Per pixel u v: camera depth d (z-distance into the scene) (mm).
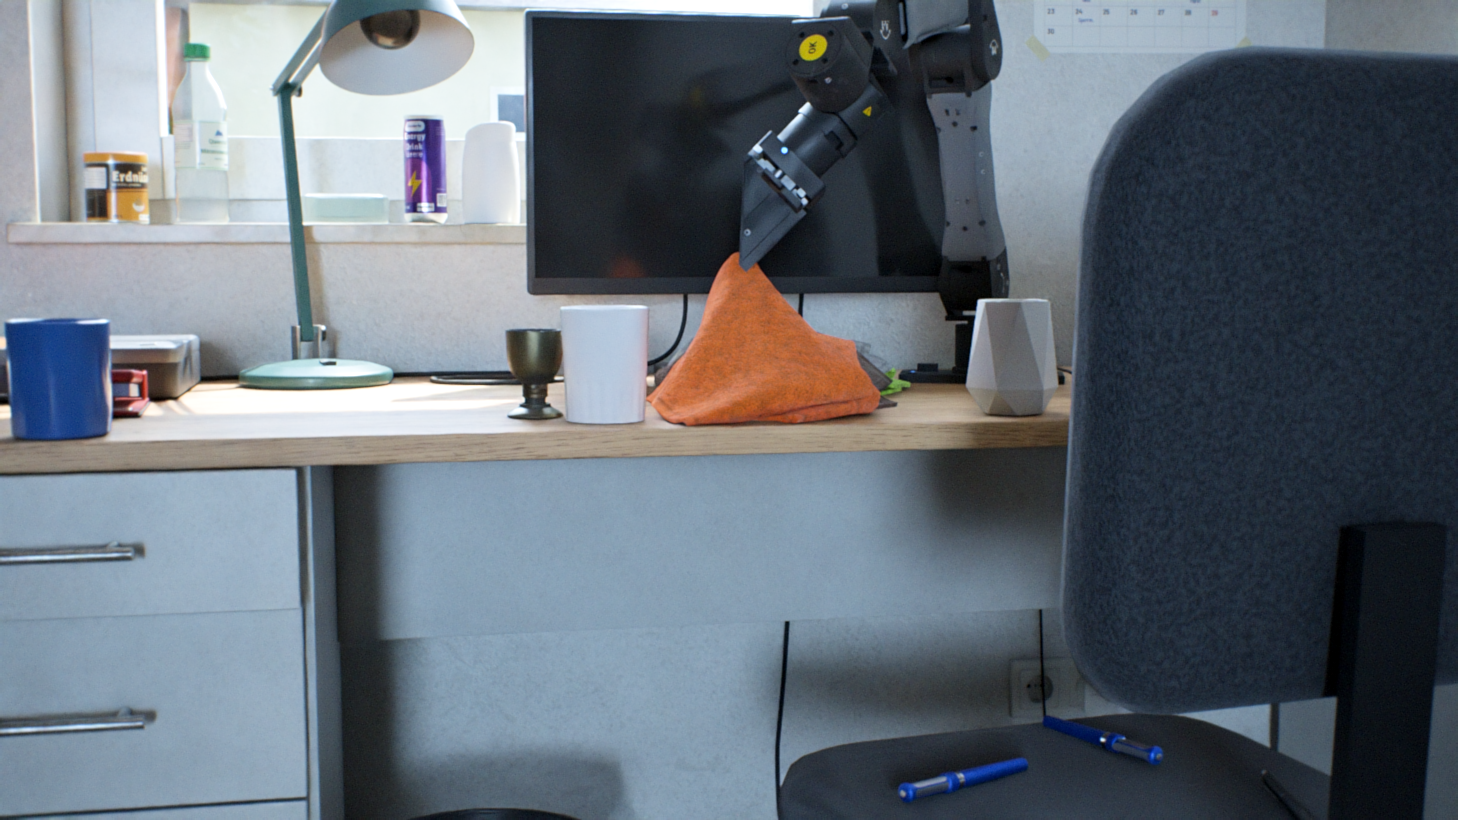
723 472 2034
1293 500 994
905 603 2097
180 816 1415
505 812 1781
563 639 2137
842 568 2076
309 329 1923
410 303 2058
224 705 1413
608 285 1947
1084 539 970
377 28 1618
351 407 1634
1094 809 1272
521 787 2146
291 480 1377
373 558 1961
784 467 2048
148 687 1399
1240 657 1004
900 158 2001
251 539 1375
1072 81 2198
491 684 2125
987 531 2109
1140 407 945
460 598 1986
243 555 1375
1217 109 923
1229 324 954
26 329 1342
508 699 2131
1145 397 945
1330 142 952
